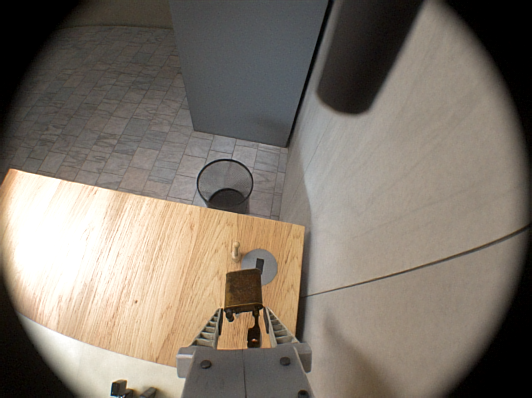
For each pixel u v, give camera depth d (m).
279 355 0.135
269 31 0.908
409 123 0.230
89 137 1.446
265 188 1.406
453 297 0.140
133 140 1.466
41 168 1.315
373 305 0.237
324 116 0.640
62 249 0.458
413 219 0.200
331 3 0.817
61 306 0.410
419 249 0.185
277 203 1.370
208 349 0.153
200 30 0.939
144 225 0.501
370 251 0.267
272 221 0.534
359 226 0.308
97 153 1.399
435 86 0.193
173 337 0.414
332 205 0.435
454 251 0.148
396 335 0.189
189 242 0.495
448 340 0.134
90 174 1.332
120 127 1.502
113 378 0.369
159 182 1.354
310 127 0.838
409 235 0.202
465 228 0.142
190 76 1.162
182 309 0.437
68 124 1.478
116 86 1.669
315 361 0.360
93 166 1.357
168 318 0.428
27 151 1.357
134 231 0.493
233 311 0.229
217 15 0.874
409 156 0.222
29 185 0.510
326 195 0.486
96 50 1.857
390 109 0.275
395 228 0.226
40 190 0.508
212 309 0.443
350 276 0.305
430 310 0.158
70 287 0.428
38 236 0.462
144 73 1.754
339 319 0.311
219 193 1.357
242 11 0.849
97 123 1.501
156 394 0.368
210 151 1.484
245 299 0.226
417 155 0.209
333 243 0.393
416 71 0.226
